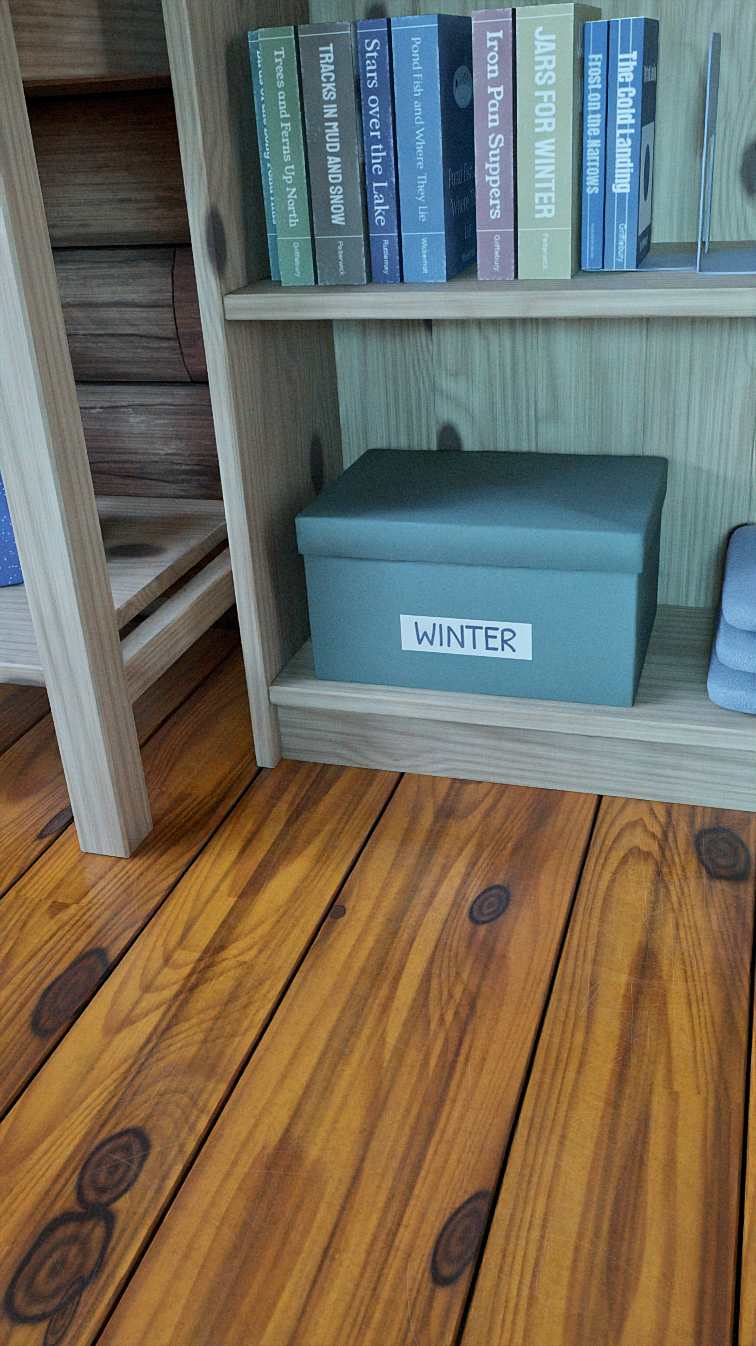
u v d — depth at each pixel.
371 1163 0.731
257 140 1.001
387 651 1.090
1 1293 0.667
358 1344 0.627
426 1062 0.803
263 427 1.064
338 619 1.091
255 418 1.045
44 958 0.925
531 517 1.014
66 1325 0.647
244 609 1.086
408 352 1.196
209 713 1.272
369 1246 0.679
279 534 1.120
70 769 1.009
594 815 1.057
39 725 1.272
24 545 0.917
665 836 1.018
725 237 1.060
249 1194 0.716
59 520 0.897
